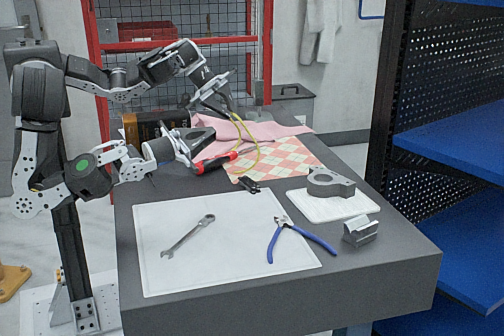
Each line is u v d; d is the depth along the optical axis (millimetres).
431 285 993
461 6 1183
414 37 1350
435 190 1748
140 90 1280
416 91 1451
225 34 2926
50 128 938
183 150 992
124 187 1210
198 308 853
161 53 1220
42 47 1010
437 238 1669
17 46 1014
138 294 847
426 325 1793
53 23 2801
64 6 2778
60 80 912
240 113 1719
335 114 3573
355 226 986
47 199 947
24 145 927
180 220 1067
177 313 845
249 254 952
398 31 1329
